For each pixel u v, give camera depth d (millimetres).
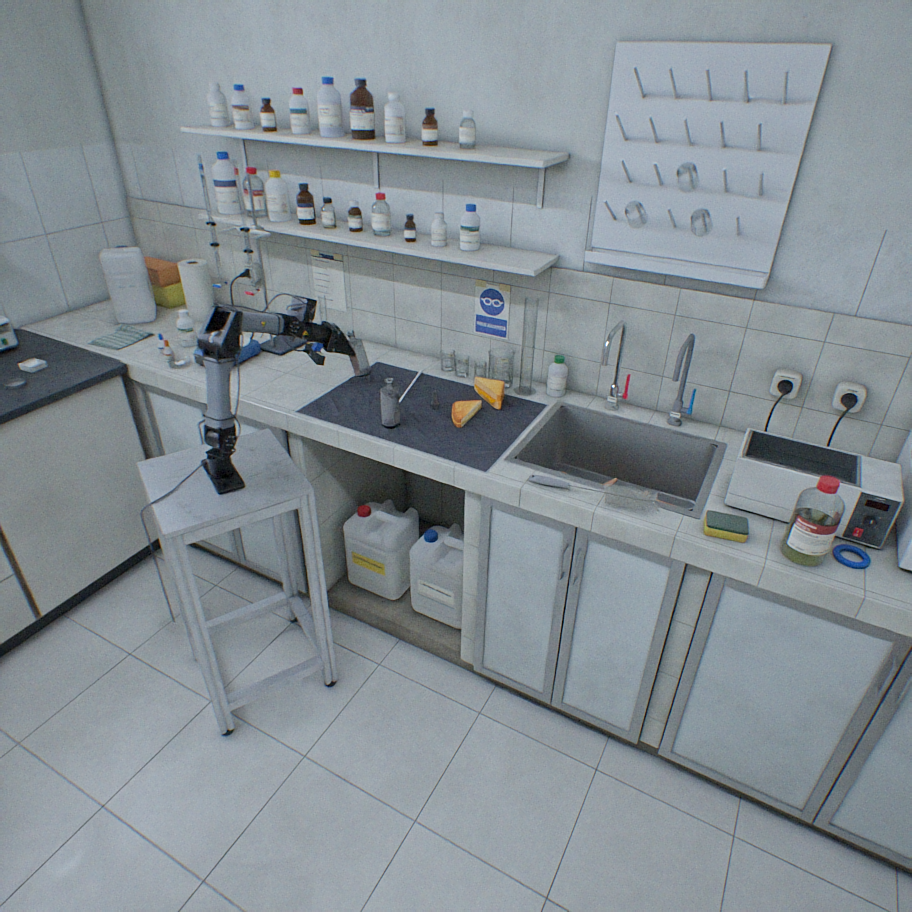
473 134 1837
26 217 2479
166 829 1779
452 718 2092
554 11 1692
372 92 2042
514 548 1813
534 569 1813
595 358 2082
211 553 2751
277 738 2020
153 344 2443
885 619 1361
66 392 2123
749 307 1786
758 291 1765
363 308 2451
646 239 1831
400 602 2418
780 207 1637
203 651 1815
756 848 1765
